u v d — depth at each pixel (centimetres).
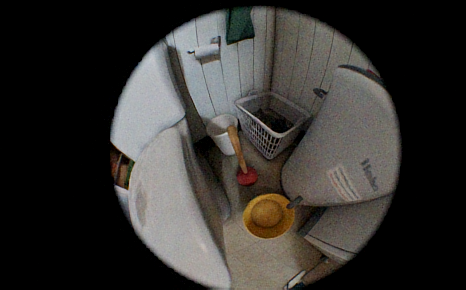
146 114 9.7
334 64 13.2
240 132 74.3
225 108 52.2
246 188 50.1
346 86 5.5
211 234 6.2
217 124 51.9
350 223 8.3
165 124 18.6
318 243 12.4
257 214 41.1
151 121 12.8
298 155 28.5
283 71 40.6
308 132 23.9
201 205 9.3
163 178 8.0
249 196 47.5
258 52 28.9
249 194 48.1
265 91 60.7
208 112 45.7
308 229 26.2
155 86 7.2
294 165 30.7
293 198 35.4
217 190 36.1
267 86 57.4
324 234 14.7
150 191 5.8
